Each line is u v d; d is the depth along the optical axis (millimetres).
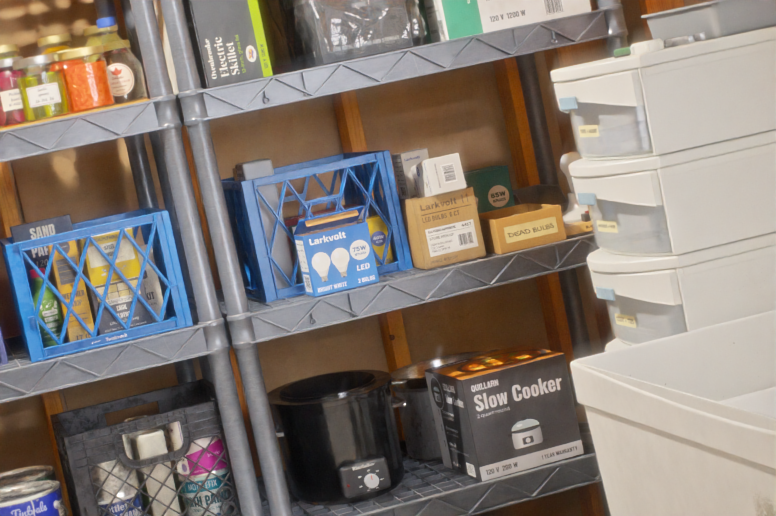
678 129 2857
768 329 2836
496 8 3609
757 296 2906
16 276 3411
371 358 4386
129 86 3537
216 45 3477
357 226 3567
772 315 2838
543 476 3663
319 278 3551
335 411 3642
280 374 4333
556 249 3634
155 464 3509
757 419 2162
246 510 3514
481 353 4070
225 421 3497
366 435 3661
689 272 2873
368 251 3576
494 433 3639
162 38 3665
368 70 3531
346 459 3656
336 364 4366
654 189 2862
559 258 3634
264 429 3509
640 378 2786
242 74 3492
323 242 3550
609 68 2866
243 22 3488
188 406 3528
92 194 4203
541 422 3667
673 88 2852
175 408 3833
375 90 4353
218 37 3477
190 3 3462
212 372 3492
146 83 3976
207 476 3537
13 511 3414
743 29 2908
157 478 3545
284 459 3795
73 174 4190
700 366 2809
